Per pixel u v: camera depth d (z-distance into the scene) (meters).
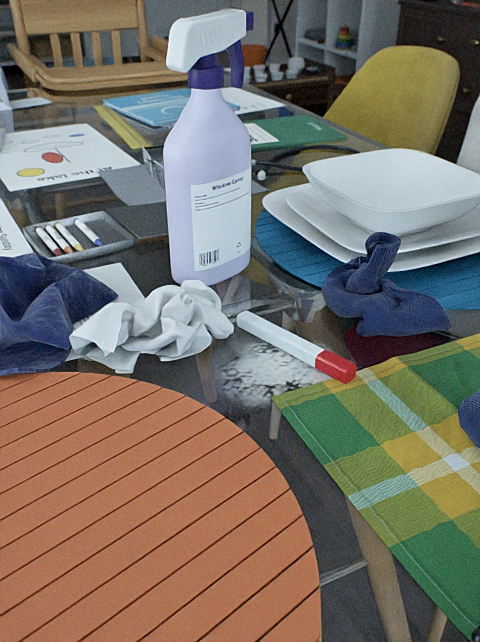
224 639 0.332
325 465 0.460
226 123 0.619
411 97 1.486
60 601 0.351
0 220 0.835
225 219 0.657
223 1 5.948
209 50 0.582
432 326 0.587
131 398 0.498
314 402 0.519
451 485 0.444
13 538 0.386
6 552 0.378
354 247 0.694
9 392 0.505
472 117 1.155
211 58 0.588
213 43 0.582
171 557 0.374
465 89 3.037
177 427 0.469
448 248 0.729
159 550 0.378
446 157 3.332
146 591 0.356
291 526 0.393
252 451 0.448
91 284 0.643
